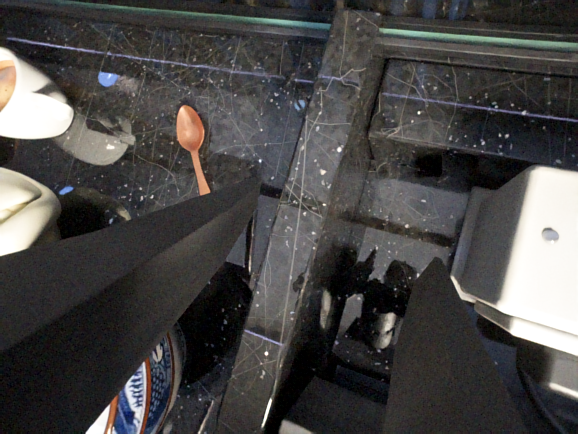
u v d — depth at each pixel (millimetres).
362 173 271
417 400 59
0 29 363
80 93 319
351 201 256
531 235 160
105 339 52
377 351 272
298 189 197
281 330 187
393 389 70
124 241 53
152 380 181
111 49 317
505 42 222
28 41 349
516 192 175
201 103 281
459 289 257
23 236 239
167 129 286
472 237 258
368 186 293
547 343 160
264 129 261
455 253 267
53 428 53
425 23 232
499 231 187
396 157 270
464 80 226
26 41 350
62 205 305
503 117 216
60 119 299
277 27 264
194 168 273
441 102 228
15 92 259
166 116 288
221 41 285
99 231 53
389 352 269
